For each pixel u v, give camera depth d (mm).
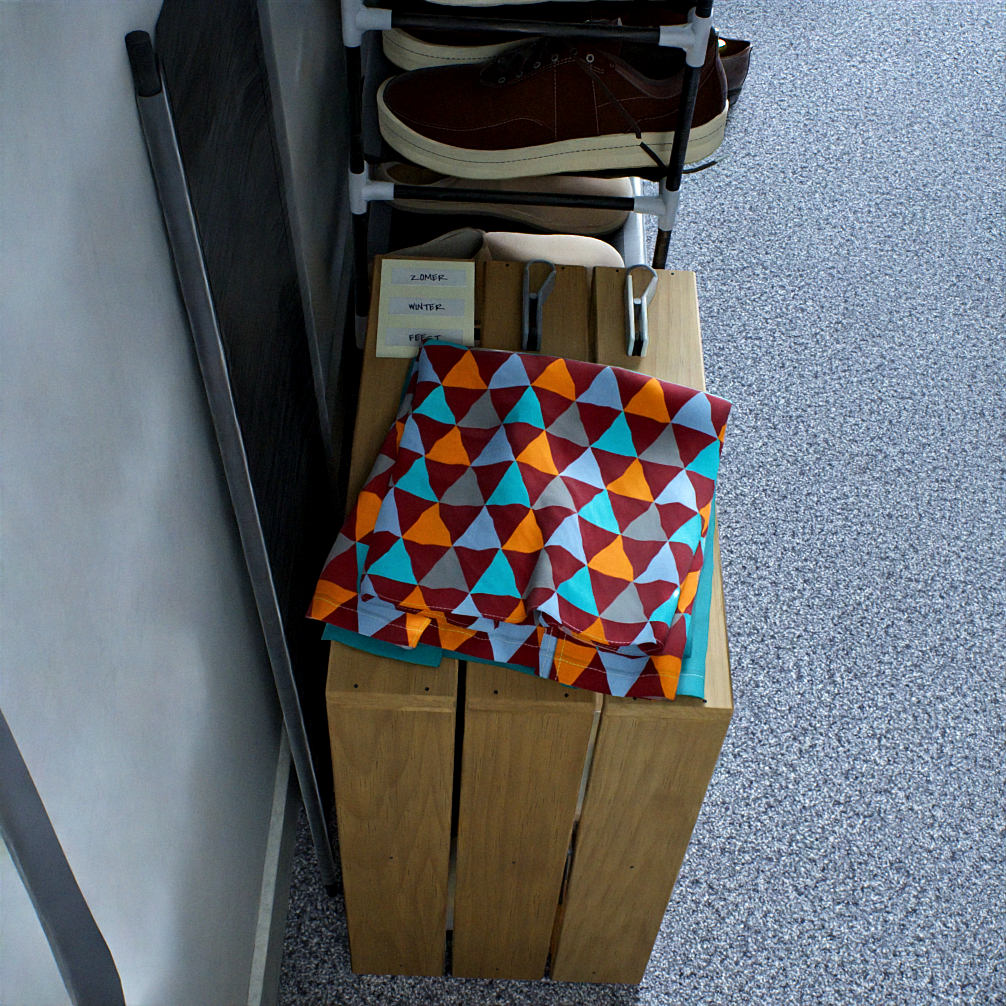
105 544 662
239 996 1163
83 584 626
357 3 1090
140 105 677
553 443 1061
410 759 1016
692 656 978
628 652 966
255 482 989
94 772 661
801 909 1406
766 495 1724
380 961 1315
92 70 603
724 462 1753
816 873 1430
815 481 1742
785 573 1655
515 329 1166
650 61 1252
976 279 1981
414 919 1239
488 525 1013
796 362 1864
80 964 558
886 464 1765
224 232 874
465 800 1064
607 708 958
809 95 2219
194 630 893
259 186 989
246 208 945
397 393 1116
